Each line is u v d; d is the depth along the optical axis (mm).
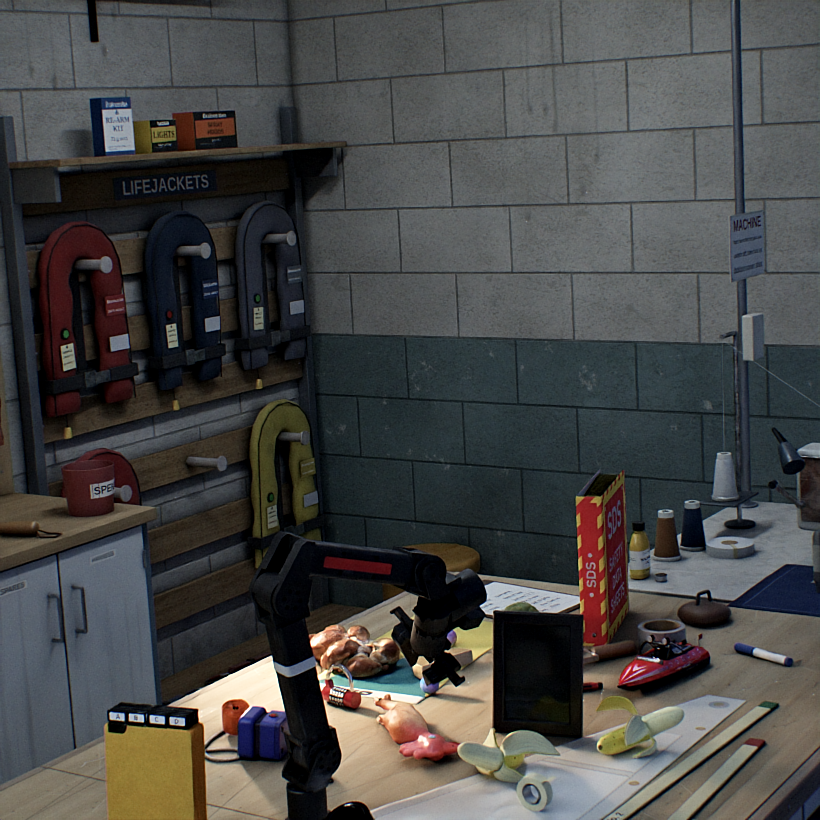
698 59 5104
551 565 5702
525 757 2786
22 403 4907
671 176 5218
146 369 5376
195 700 3162
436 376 5829
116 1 5187
